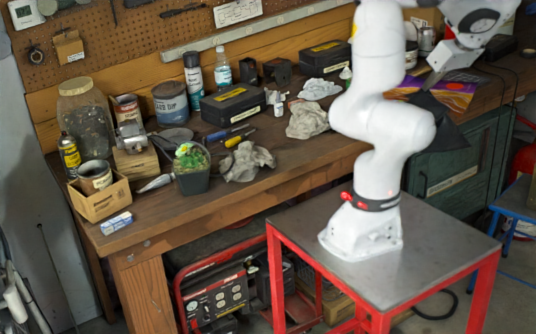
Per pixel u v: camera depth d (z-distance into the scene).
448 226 1.289
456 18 1.266
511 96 1.797
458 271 1.166
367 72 1.088
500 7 1.231
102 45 1.913
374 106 1.159
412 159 1.907
